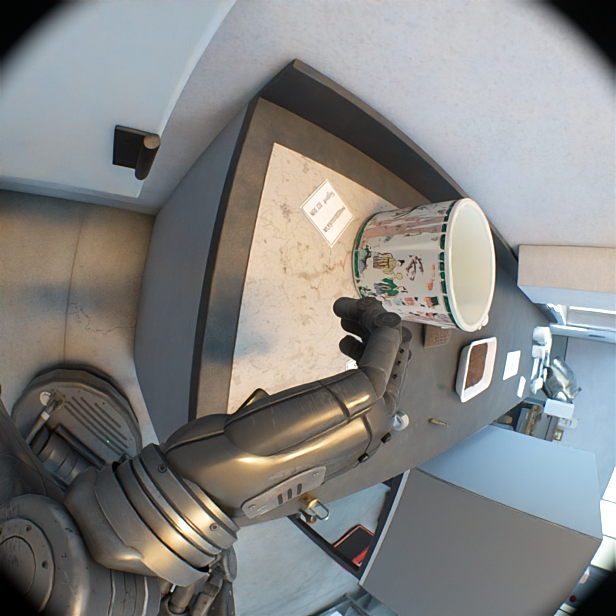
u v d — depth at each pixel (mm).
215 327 317
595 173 258
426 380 596
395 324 141
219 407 328
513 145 299
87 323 913
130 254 993
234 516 111
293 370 382
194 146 486
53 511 66
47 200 747
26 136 79
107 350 970
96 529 68
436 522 754
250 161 317
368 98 305
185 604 153
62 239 814
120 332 999
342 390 113
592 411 2639
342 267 414
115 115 80
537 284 616
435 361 611
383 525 930
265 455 104
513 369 1137
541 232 539
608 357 2567
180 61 56
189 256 413
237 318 332
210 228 346
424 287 333
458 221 397
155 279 698
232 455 100
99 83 59
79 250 864
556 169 302
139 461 98
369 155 424
